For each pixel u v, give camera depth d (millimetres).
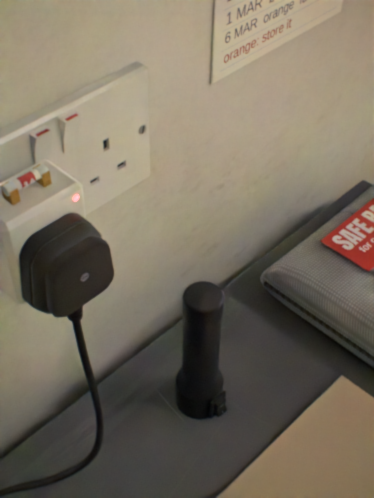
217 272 666
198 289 478
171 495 507
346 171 760
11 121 396
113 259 534
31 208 376
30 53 381
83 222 390
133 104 448
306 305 587
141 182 510
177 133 511
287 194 687
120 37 422
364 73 672
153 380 572
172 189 543
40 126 401
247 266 706
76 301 396
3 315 476
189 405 538
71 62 405
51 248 376
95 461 524
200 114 519
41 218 381
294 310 604
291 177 675
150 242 559
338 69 632
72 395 593
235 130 563
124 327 597
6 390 523
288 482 505
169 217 560
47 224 387
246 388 569
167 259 590
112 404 557
